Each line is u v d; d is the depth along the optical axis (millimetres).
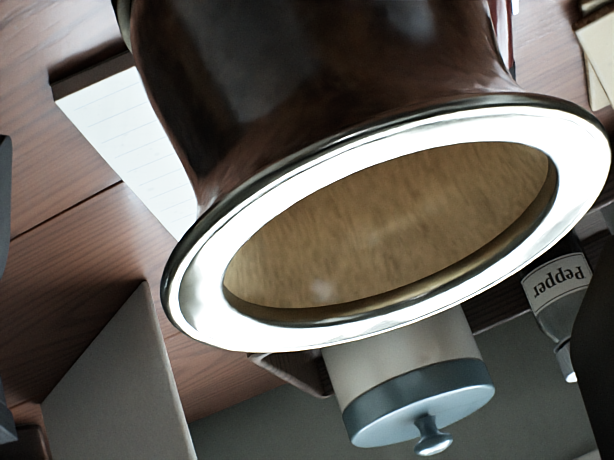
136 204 405
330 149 151
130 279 464
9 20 285
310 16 174
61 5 287
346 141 151
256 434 761
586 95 445
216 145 180
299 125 164
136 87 323
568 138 174
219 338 205
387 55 171
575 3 374
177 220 412
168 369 448
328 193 234
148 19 195
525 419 691
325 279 224
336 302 224
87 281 451
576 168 187
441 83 165
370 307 224
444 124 155
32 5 283
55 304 462
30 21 288
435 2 181
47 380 542
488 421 700
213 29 181
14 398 551
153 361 457
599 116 468
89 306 475
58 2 286
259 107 173
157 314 508
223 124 179
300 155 152
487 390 529
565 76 423
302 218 228
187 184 389
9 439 284
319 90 168
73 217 398
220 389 645
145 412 462
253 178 155
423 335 519
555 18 380
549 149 175
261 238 216
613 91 428
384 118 151
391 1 177
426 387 504
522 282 536
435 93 160
